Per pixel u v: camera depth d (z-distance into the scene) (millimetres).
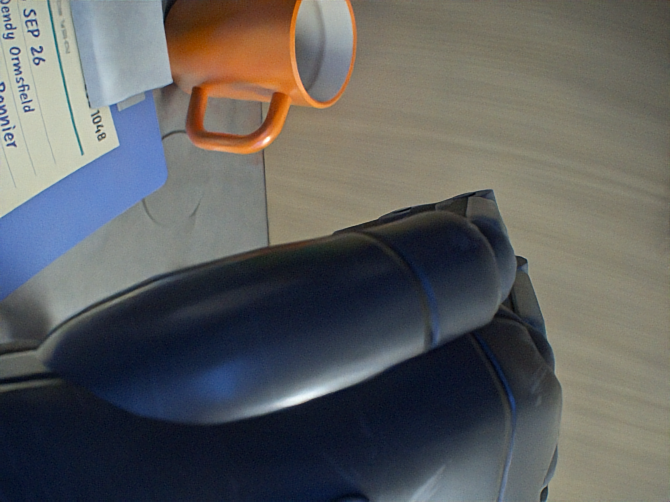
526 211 332
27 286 265
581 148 289
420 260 66
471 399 65
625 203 287
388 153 369
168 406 55
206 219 389
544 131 299
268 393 58
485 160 332
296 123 397
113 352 55
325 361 60
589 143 284
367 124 367
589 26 246
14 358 58
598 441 377
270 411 59
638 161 269
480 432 65
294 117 395
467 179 346
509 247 75
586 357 353
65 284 289
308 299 61
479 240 69
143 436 53
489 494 69
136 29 256
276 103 280
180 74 303
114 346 56
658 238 282
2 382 52
